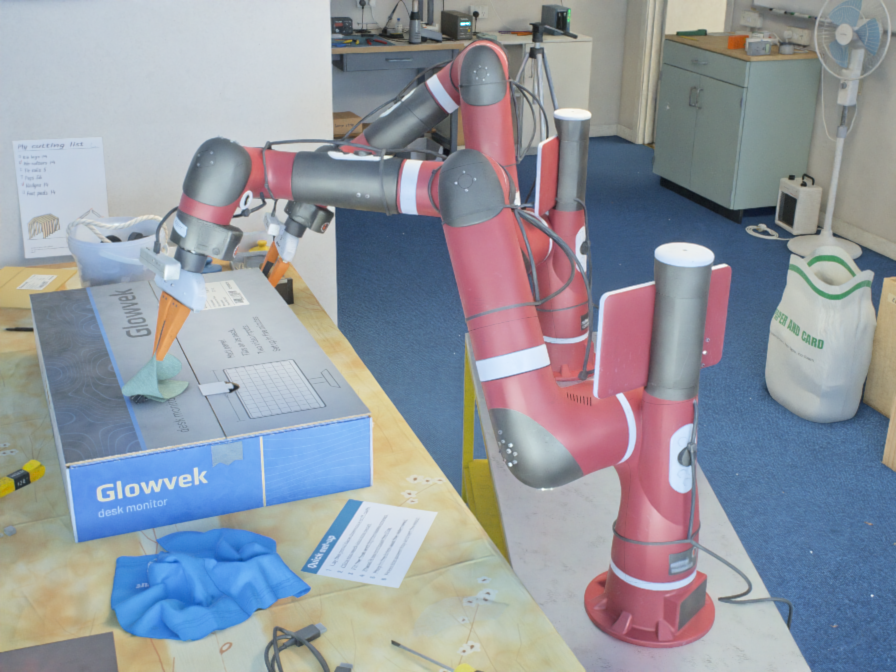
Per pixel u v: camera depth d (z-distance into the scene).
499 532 2.702
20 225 2.833
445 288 4.883
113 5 2.720
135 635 1.494
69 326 2.123
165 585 1.569
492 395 1.648
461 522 1.757
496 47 2.395
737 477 3.404
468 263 1.647
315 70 2.945
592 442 1.656
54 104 2.756
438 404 3.834
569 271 2.599
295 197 1.881
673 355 1.627
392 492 1.843
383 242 5.463
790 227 5.686
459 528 1.742
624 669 1.696
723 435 3.655
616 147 7.382
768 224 5.832
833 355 3.623
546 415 1.630
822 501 3.282
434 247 5.403
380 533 1.729
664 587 1.744
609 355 1.614
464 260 1.650
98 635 1.414
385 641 1.490
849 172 5.567
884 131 5.304
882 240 5.387
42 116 2.757
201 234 1.756
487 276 1.636
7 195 2.796
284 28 2.879
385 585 1.604
